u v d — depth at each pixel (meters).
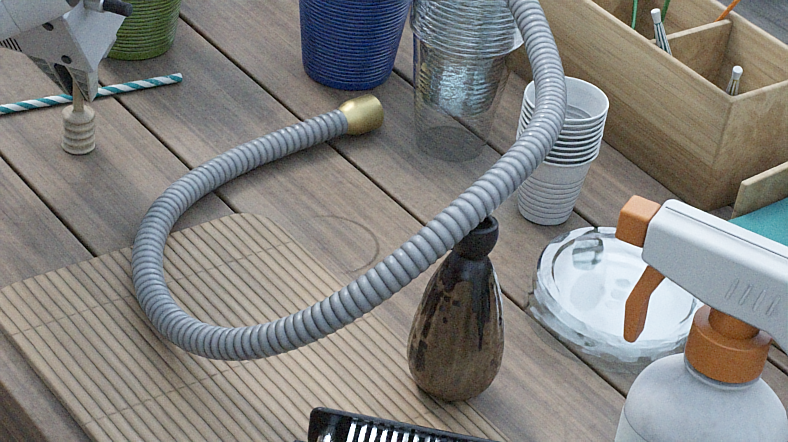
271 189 1.051
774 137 1.078
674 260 0.717
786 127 1.080
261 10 1.236
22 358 0.897
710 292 0.716
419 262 0.820
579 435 0.895
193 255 0.979
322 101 1.142
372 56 1.141
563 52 1.150
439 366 0.872
